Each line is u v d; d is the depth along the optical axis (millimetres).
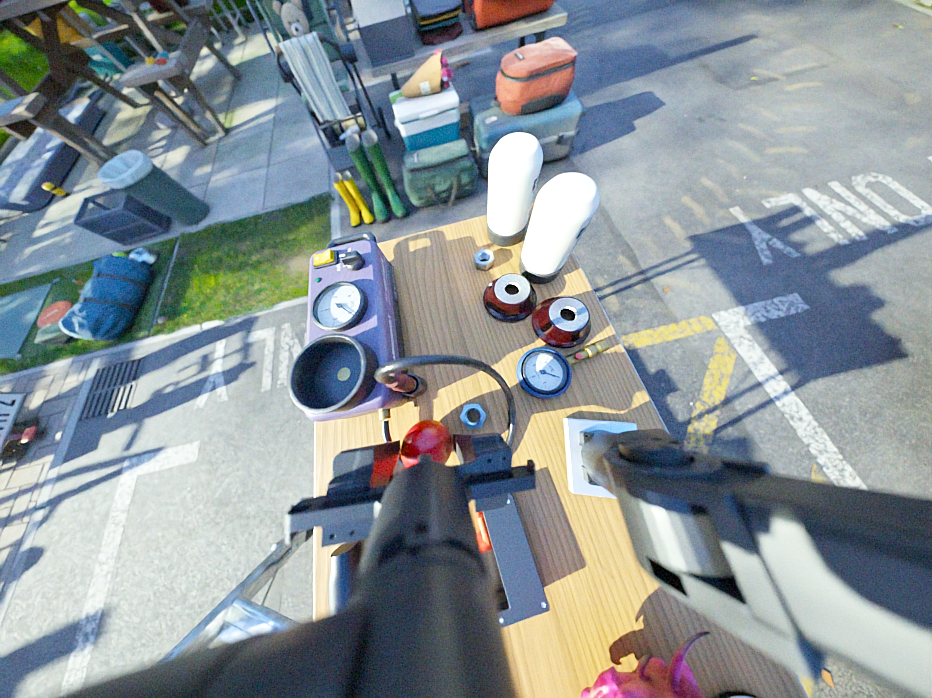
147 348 1290
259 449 1023
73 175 2067
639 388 250
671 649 181
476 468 144
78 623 869
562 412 250
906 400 826
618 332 1027
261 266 1396
